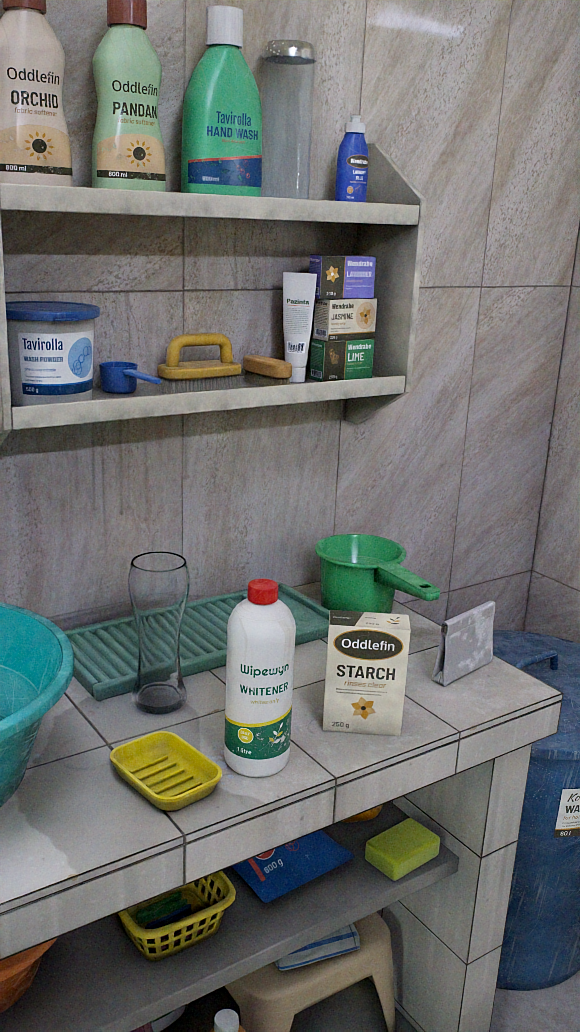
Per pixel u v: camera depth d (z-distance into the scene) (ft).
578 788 5.000
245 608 3.337
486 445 5.853
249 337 4.629
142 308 4.258
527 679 4.332
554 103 5.329
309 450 5.057
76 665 4.121
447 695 4.154
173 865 3.167
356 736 3.796
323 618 4.786
